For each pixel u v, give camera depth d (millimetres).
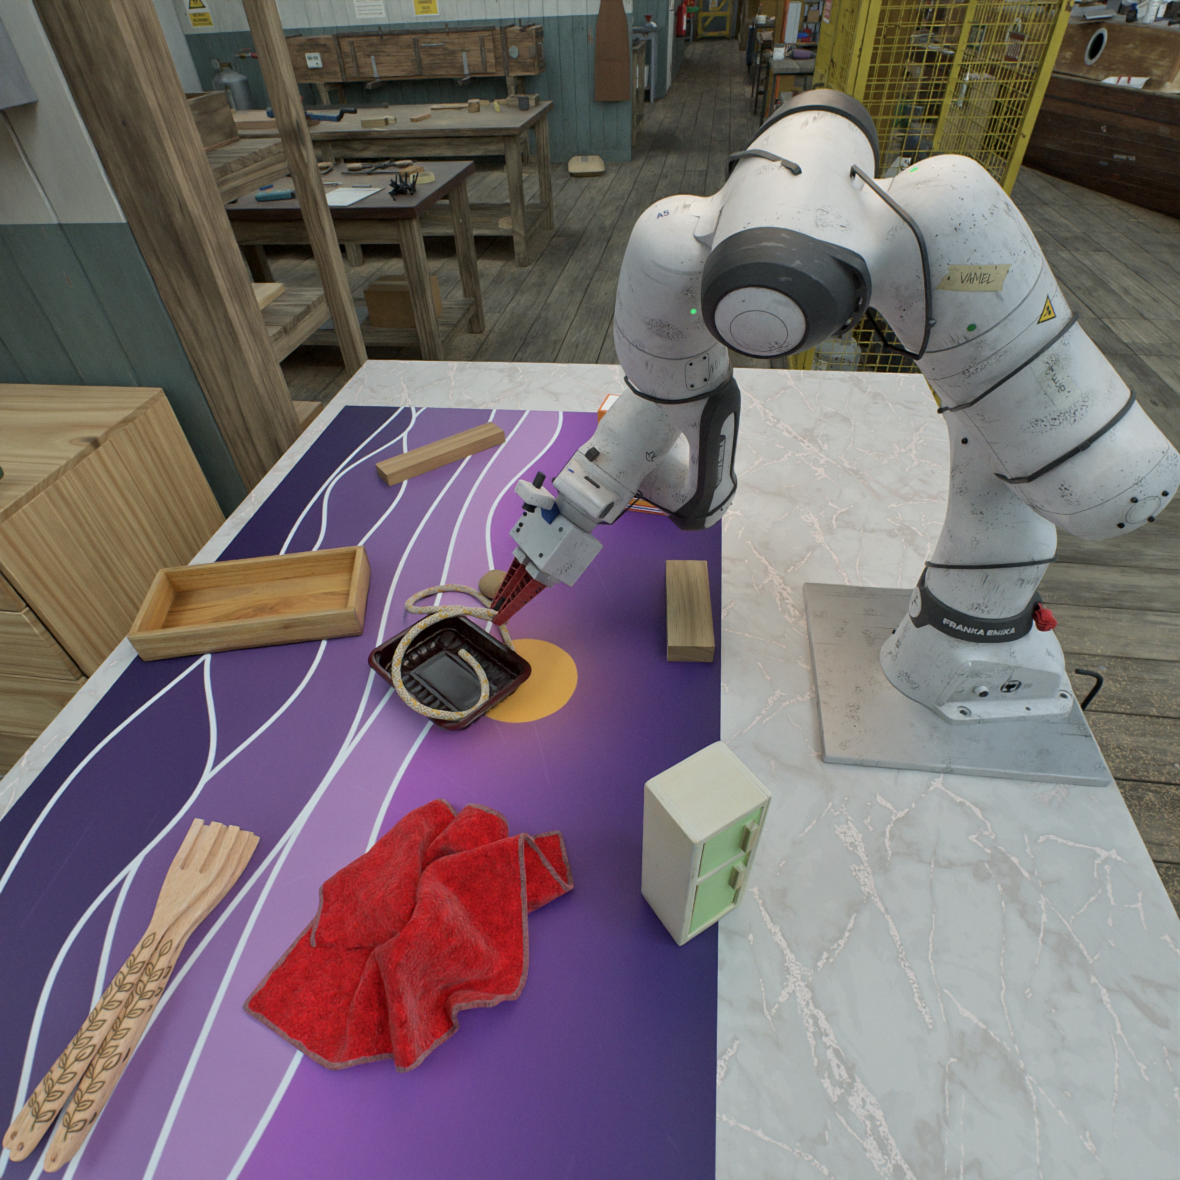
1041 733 803
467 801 783
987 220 464
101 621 1307
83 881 727
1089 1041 587
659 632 967
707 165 7097
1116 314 3790
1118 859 704
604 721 858
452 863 667
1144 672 1924
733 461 817
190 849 716
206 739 860
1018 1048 586
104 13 1000
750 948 656
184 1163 548
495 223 4841
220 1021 624
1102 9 7034
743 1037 601
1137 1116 547
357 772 817
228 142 1662
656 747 827
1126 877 690
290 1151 552
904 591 990
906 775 787
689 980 636
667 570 1017
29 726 1446
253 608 1019
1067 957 637
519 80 6555
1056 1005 609
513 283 4491
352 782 807
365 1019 599
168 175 1147
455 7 6482
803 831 742
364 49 6394
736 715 859
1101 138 5524
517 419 1434
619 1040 602
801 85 11159
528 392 1525
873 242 485
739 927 671
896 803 761
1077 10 6947
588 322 3945
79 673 1290
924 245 466
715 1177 531
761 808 543
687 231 556
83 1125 548
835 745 803
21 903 712
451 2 6460
